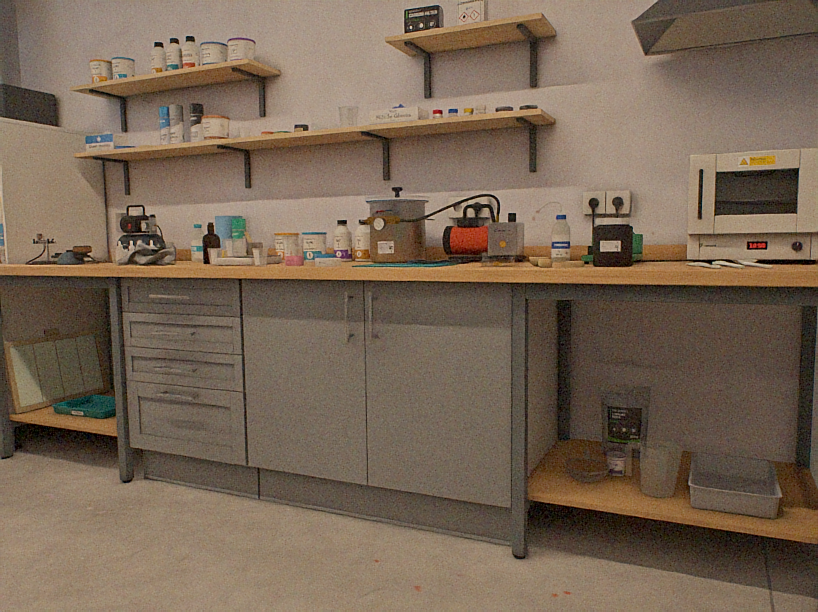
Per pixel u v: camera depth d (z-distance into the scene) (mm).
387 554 2092
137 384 2688
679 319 2454
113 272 2594
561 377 2584
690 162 2029
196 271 2417
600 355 2587
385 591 1871
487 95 2676
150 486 2707
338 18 2923
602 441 2425
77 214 3450
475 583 1908
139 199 3518
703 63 2340
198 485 2686
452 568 1997
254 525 2320
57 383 3315
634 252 2312
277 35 3063
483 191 2722
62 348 3367
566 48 2530
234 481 2607
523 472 2013
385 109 2870
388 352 2190
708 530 2235
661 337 2486
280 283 2345
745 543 2137
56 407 3106
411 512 2287
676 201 2419
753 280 1662
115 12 3463
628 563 2015
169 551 2131
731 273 1682
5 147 3093
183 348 2566
